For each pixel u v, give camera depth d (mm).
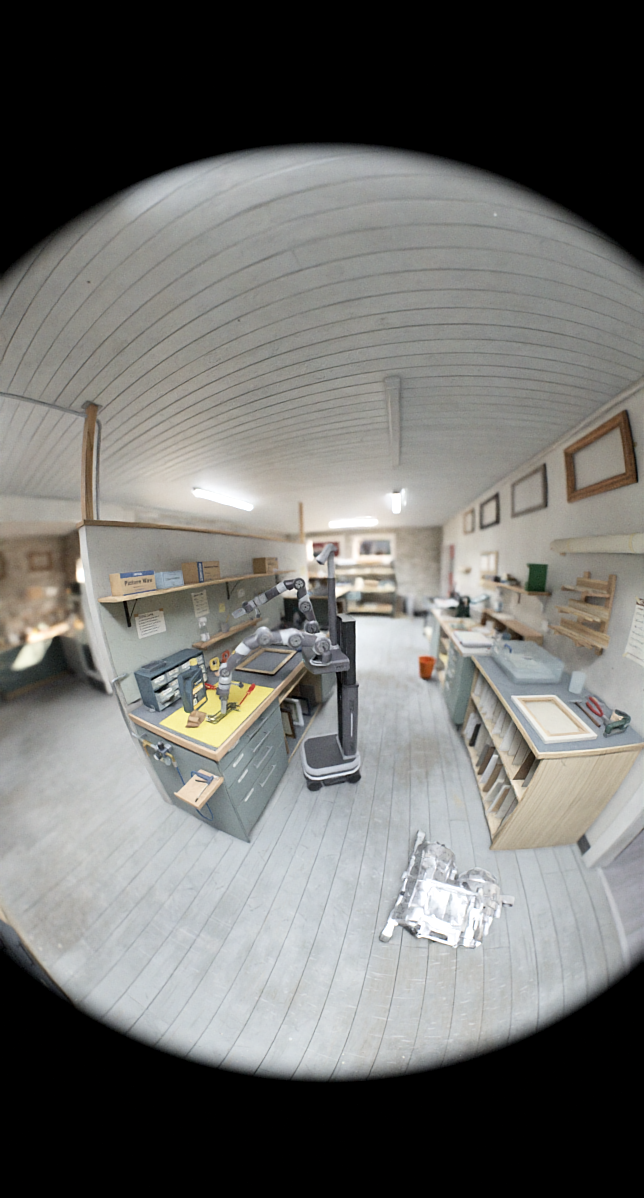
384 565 7002
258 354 756
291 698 2210
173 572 1289
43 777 1185
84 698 2539
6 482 995
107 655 1038
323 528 6887
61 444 948
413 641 4732
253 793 1202
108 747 1772
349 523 5740
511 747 1136
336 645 1503
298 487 2893
